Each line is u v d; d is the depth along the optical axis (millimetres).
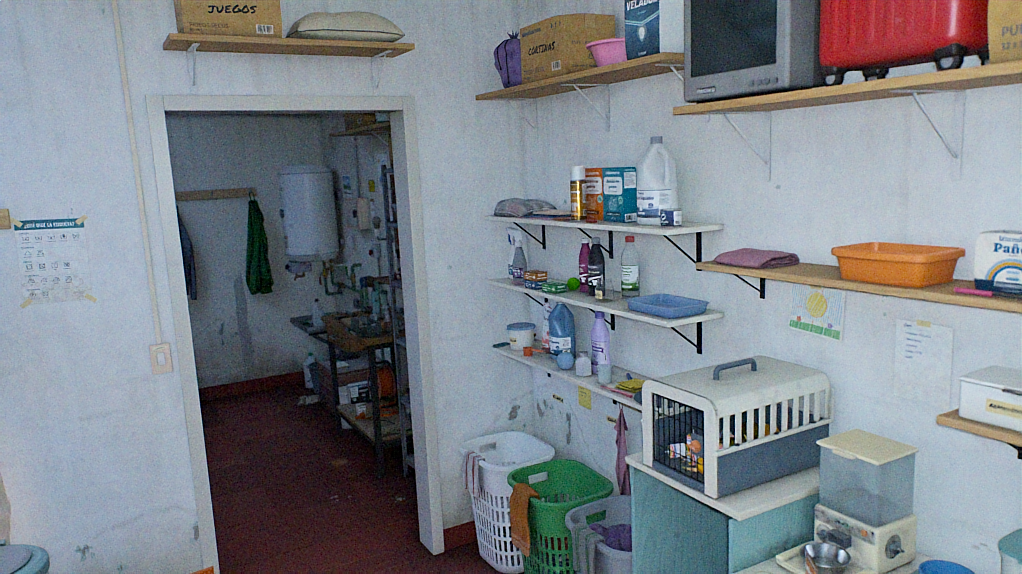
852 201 2090
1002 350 1793
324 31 2877
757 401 2044
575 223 2841
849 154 2081
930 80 1561
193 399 2996
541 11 3316
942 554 1990
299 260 6120
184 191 6040
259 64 2972
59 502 2821
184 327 2947
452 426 3595
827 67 1826
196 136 6049
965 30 1543
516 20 3496
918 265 1747
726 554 2591
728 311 2551
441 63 3342
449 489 3630
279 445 5191
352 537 3837
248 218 6209
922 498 2019
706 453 2013
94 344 2811
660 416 2273
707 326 2648
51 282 2719
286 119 6372
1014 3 1416
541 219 3088
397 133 3362
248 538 3882
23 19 2587
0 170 2607
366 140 5521
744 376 2176
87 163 2729
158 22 2784
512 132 3558
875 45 1695
